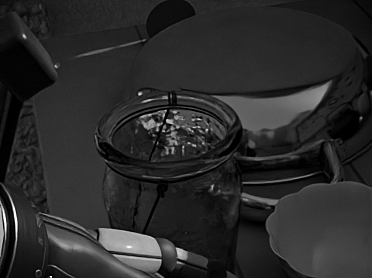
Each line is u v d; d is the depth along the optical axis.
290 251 0.551
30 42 0.275
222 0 0.981
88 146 0.707
